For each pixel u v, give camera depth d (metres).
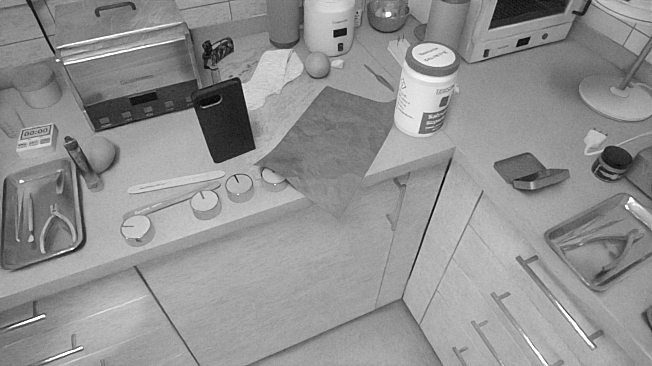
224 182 0.780
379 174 0.813
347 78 1.007
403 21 1.123
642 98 0.945
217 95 0.720
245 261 0.884
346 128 0.881
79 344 0.843
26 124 0.876
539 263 0.778
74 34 0.767
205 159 0.818
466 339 1.128
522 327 0.883
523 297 0.851
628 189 0.790
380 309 1.568
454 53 0.785
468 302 1.060
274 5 0.993
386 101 0.951
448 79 0.769
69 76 0.755
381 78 1.005
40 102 0.898
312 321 1.276
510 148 0.857
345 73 1.021
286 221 0.845
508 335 0.940
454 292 1.112
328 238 0.963
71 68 0.745
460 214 0.975
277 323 1.177
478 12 0.964
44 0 0.870
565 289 0.735
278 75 0.991
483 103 0.955
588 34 1.118
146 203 0.743
